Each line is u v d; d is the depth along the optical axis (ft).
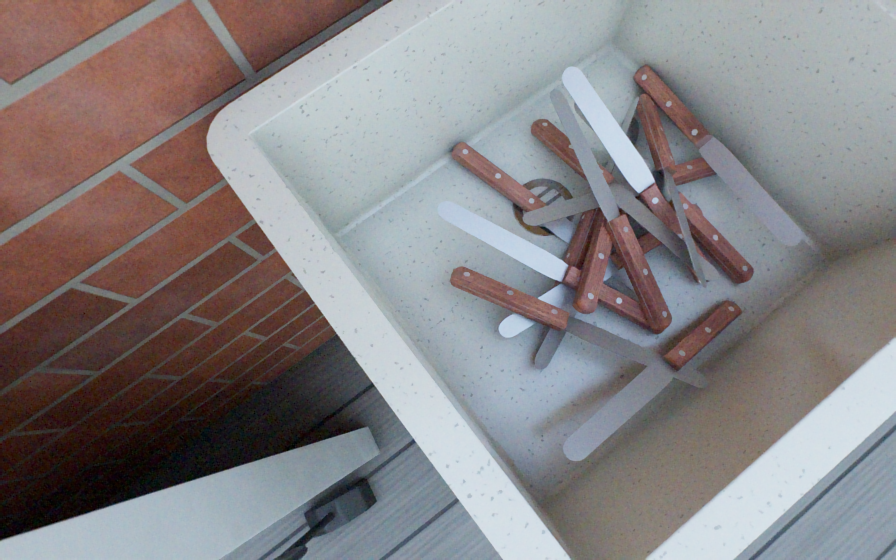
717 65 1.386
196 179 1.204
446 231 1.544
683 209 1.363
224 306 1.855
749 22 1.227
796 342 1.111
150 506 0.916
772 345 1.205
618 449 1.331
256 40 0.988
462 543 2.860
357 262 1.524
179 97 0.983
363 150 1.255
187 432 2.849
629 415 1.164
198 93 1.004
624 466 1.180
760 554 2.808
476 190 1.575
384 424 3.030
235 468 1.273
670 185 1.372
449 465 0.790
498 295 1.339
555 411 1.408
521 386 1.427
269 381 3.074
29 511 2.291
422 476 2.953
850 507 2.856
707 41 1.363
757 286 1.480
